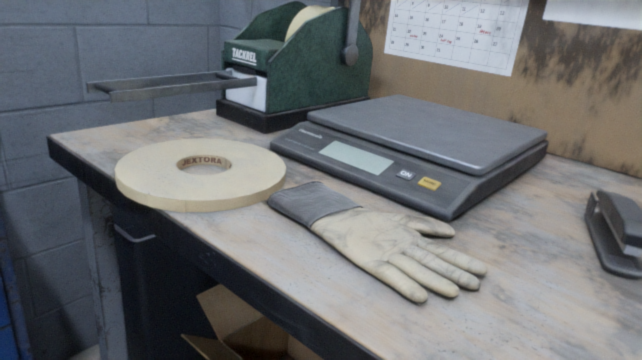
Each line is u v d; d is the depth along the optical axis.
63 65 1.160
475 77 0.935
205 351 0.920
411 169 0.635
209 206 0.537
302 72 0.862
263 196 0.577
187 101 1.471
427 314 0.400
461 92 0.963
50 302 1.337
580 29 0.793
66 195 1.272
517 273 0.475
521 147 0.706
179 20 1.361
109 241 0.824
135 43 1.282
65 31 1.139
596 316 0.419
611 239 0.548
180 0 1.343
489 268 0.479
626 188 0.738
